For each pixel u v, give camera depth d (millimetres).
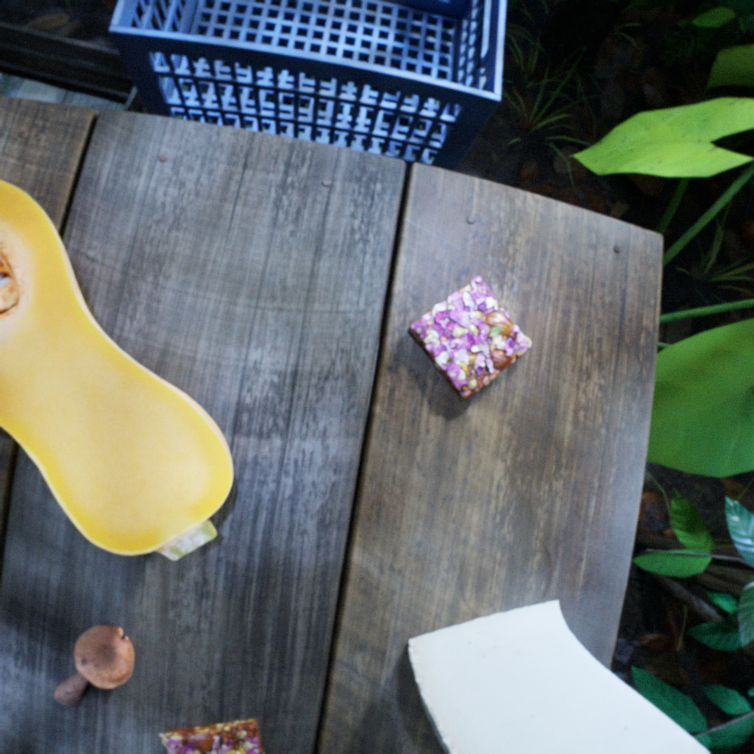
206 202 295
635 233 339
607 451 326
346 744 290
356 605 295
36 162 280
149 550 229
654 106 1244
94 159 285
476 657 271
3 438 270
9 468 272
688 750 175
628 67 1305
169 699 276
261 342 296
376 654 296
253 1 703
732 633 561
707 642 584
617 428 328
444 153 665
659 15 1339
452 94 534
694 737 553
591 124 1269
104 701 270
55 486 224
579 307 328
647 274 338
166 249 290
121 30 470
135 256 287
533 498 316
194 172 295
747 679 968
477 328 309
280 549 292
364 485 301
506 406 316
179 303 290
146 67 528
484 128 1219
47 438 224
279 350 297
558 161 1210
